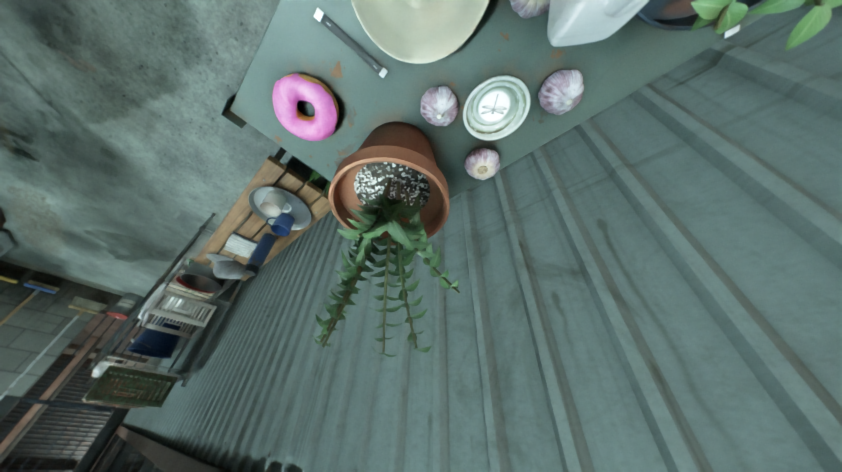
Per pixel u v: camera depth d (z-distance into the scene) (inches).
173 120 54.67
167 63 46.01
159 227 85.76
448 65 14.10
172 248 95.61
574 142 19.08
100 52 45.50
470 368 15.73
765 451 7.82
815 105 10.91
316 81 14.68
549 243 16.32
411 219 13.84
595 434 10.54
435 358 17.33
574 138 19.28
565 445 10.66
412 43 12.23
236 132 55.68
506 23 12.53
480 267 19.06
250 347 47.46
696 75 15.25
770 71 12.36
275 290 55.40
